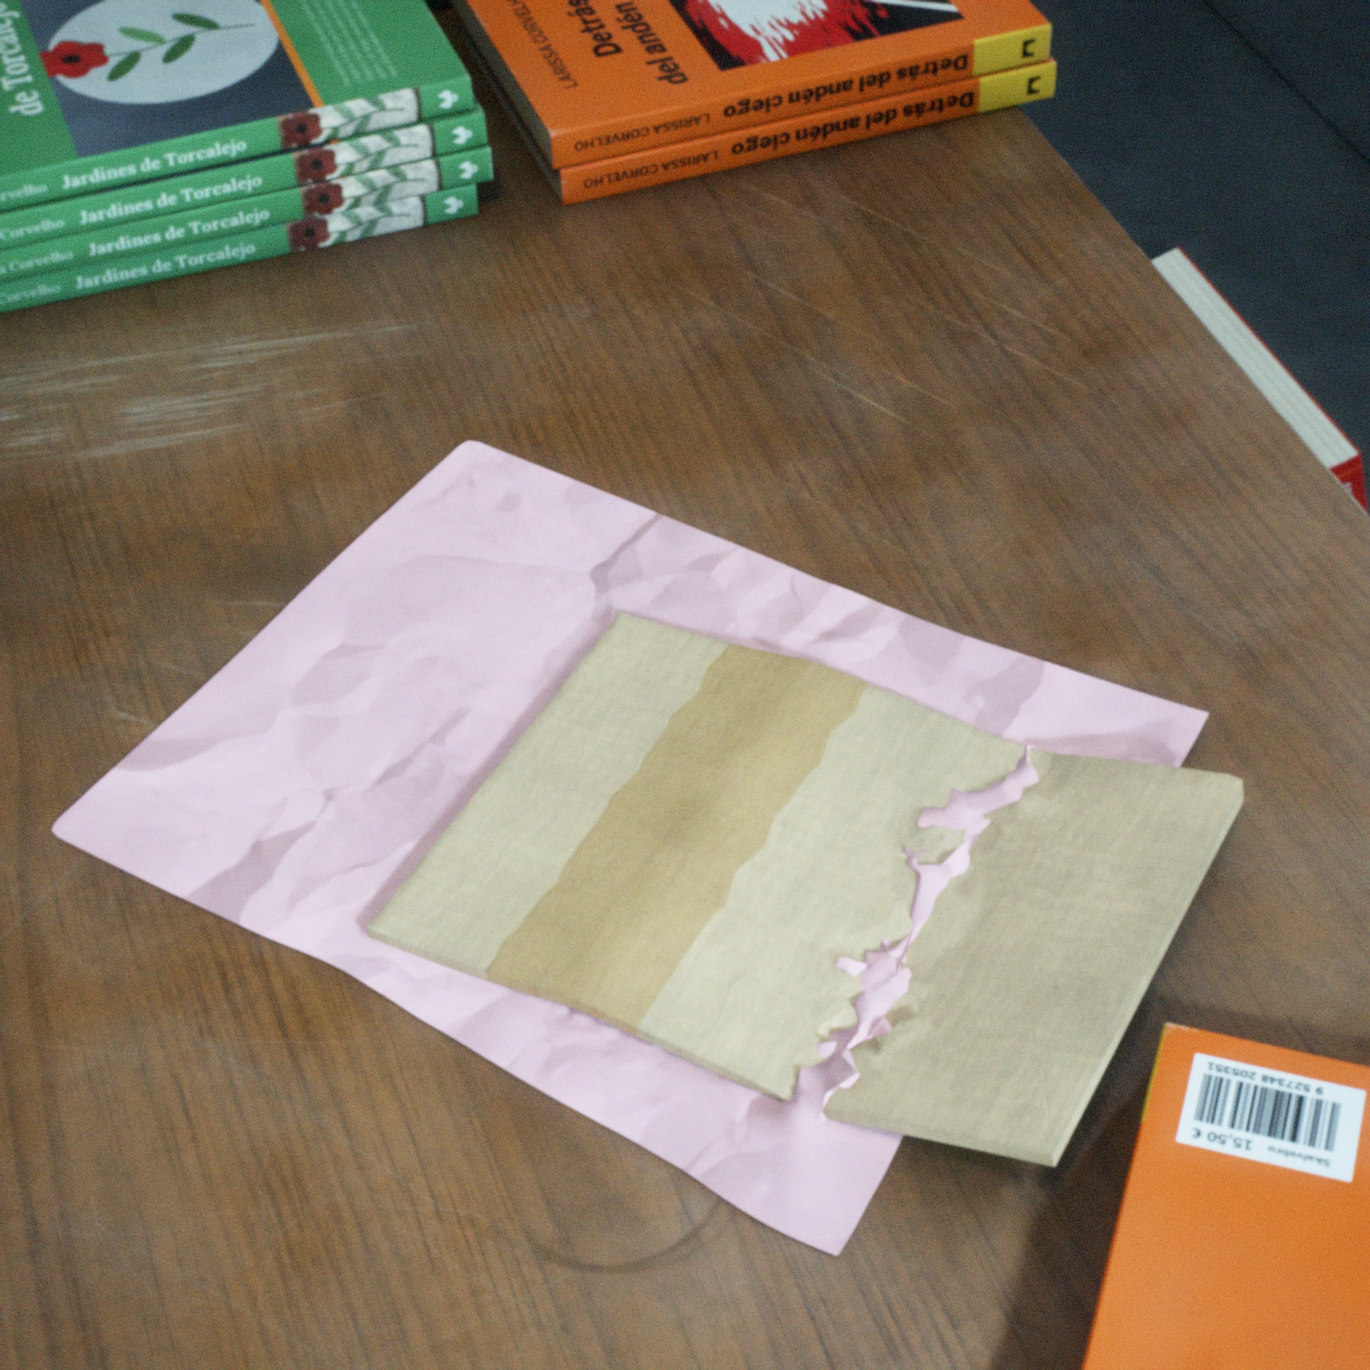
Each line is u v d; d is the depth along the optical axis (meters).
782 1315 0.630
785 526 0.846
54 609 0.824
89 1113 0.679
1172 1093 0.655
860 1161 0.661
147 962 0.716
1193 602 0.814
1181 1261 0.619
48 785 0.767
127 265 0.947
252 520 0.854
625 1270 0.640
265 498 0.863
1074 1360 0.619
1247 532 0.838
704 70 0.995
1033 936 0.696
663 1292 0.635
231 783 0.765
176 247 0.949
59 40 0.976
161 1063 0.691
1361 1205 0.629
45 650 0.810
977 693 0.786
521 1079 0.684
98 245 0.935
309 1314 0.633
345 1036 0.696
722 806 0.739
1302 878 0.729
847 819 0.739
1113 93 2.699
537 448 0.879
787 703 0.769
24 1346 0.628
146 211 0.934
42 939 0.723
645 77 0.992
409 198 0.968
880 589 0.822
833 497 0.856
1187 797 0.725
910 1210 0.651
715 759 0.754
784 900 0.717
